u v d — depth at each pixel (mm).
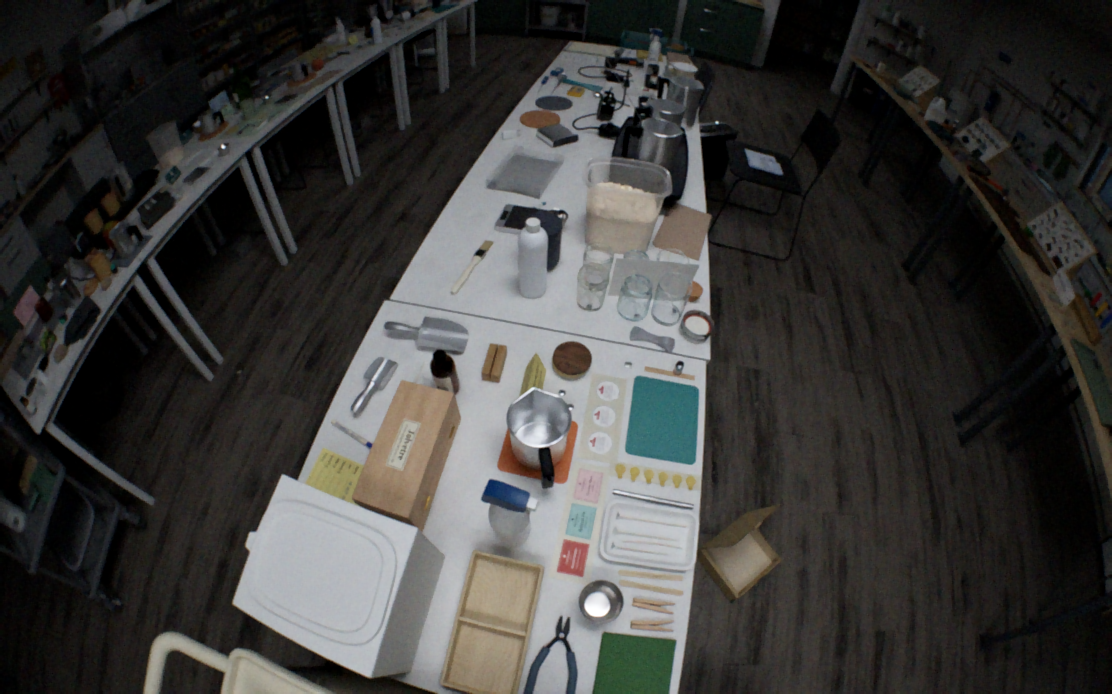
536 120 1570
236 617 1086
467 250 1125
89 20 1207
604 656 614
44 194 1552
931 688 1049
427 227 2283
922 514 1522
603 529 736
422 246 1124
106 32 1340
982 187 1710
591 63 2072
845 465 1656
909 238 2778
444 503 752
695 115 1605
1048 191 2256
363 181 2528
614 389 918
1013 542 1403
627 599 680
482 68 3795
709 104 3652
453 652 594
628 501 769
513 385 906
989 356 2146
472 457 809
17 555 449
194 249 2115
